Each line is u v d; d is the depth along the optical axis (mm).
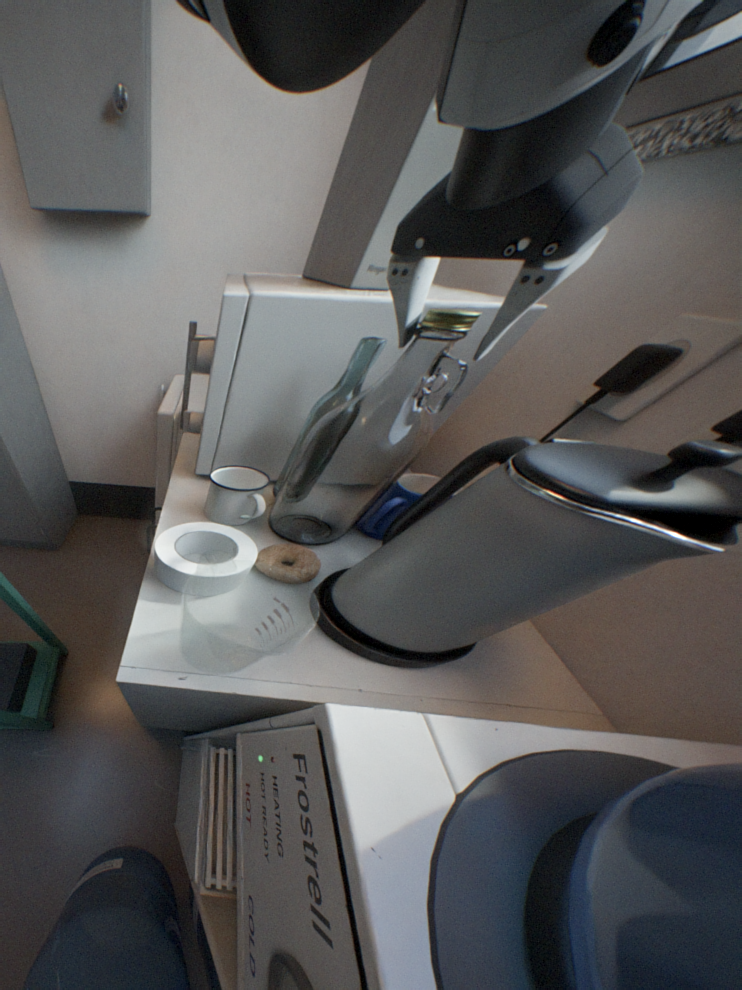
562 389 375
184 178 711
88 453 1424
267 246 792
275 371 387
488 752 169
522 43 109
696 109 334
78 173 679
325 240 427
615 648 294
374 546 448
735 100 308
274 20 93
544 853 137
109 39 546
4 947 705
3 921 731
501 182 147
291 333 351
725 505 152
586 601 321
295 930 176
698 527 177
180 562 344
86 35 545
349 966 131
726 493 155
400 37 298
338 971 137
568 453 180
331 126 635
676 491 155
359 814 148
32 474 1225
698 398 269
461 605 231
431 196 172
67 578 1478
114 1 517
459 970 115
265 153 671
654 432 292
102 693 1107
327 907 152
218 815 477
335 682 304
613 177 143
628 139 138
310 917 164
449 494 297
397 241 196
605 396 326
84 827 853
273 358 375
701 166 291
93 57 562
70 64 570
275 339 357
